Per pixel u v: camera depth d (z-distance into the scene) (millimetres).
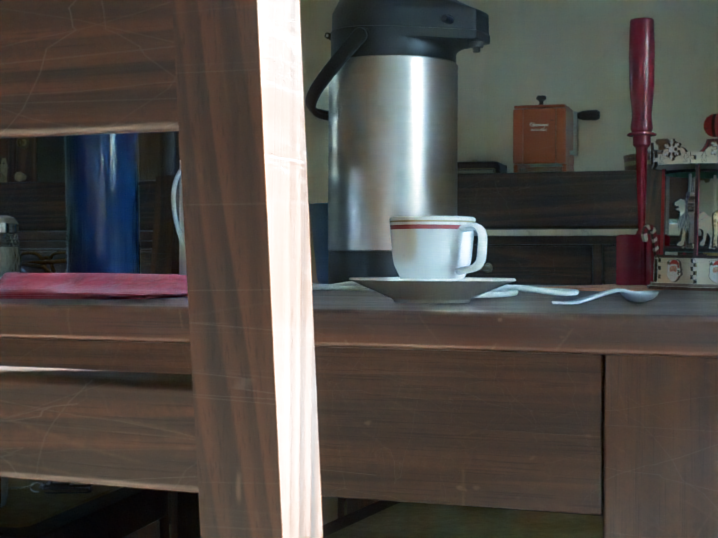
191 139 459
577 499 730
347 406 774
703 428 710
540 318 683
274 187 456
